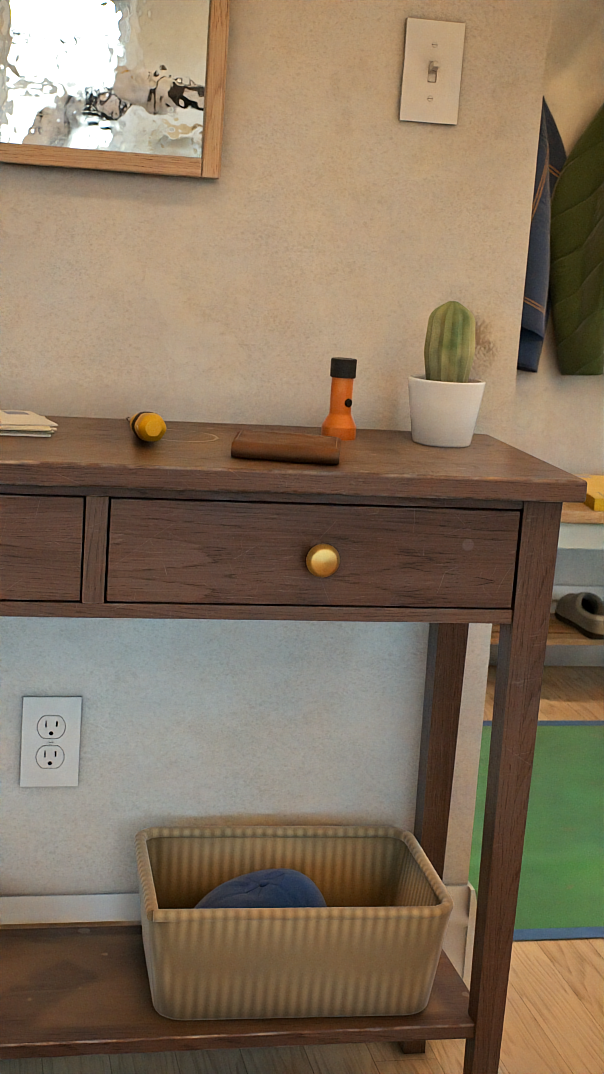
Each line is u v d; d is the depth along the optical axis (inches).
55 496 61.05
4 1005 68.73
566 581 153.84
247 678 77.73
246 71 71.77
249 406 74.96
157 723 77.25
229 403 74.73
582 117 144.70
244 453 63.49
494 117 74.54
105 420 72.05
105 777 77.27
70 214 71.46
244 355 74.41
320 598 64.06
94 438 66.40
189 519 62.26
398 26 72.76
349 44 72.47
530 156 75.28
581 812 115.96
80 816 77.41
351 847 77.23
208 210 72.69
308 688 78.50
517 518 65.11
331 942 68.27
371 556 64.14
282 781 79.23
